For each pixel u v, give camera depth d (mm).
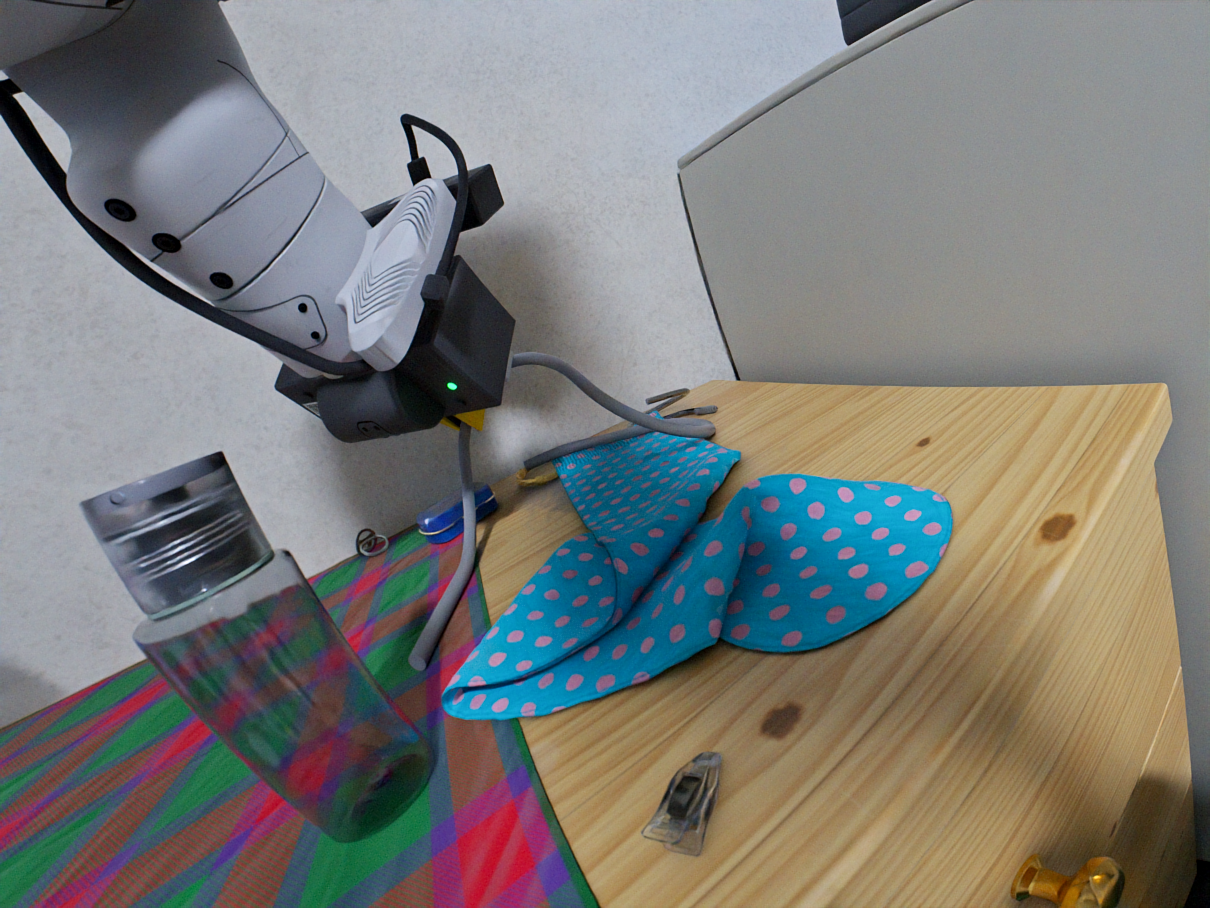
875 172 309
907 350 337
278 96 107
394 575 120
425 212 123
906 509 167
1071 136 244
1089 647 155
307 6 112
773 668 101
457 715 59
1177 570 285
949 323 313
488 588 126
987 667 97
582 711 77
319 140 142
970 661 99
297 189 65
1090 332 269
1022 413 233
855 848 53
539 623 101
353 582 104
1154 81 218
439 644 85
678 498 178
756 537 155
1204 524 268
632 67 398
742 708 87
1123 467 170
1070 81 237
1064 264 266
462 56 246
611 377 368
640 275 404
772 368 429
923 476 193
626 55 391
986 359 307
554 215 333
